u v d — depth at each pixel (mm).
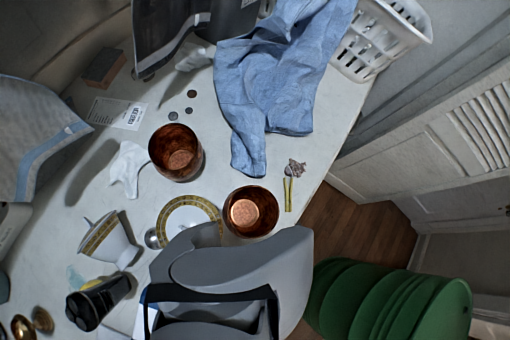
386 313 550
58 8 209
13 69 200
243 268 97
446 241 1220
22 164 150
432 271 1176
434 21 412
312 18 317
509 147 365
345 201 1441
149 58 254
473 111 407
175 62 421
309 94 433
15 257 232
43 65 264
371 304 644
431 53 507
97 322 153
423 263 1314
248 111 362
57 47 269
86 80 339
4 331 163
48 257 260
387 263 1393
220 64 372
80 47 313
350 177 1197
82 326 143
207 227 168
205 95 420
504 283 562
